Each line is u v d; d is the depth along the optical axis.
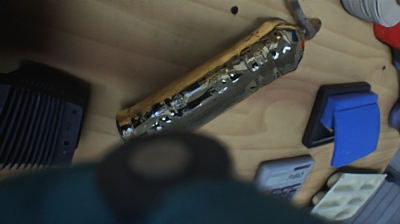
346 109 0.318
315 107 0.331
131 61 0.203
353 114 0.318
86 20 0.171
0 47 0.141
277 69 0.215
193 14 0.218
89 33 0.176
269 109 0.301
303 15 0.240
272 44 0.211
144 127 0.178
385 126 0.498
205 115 0.196
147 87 0.218
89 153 0.205
